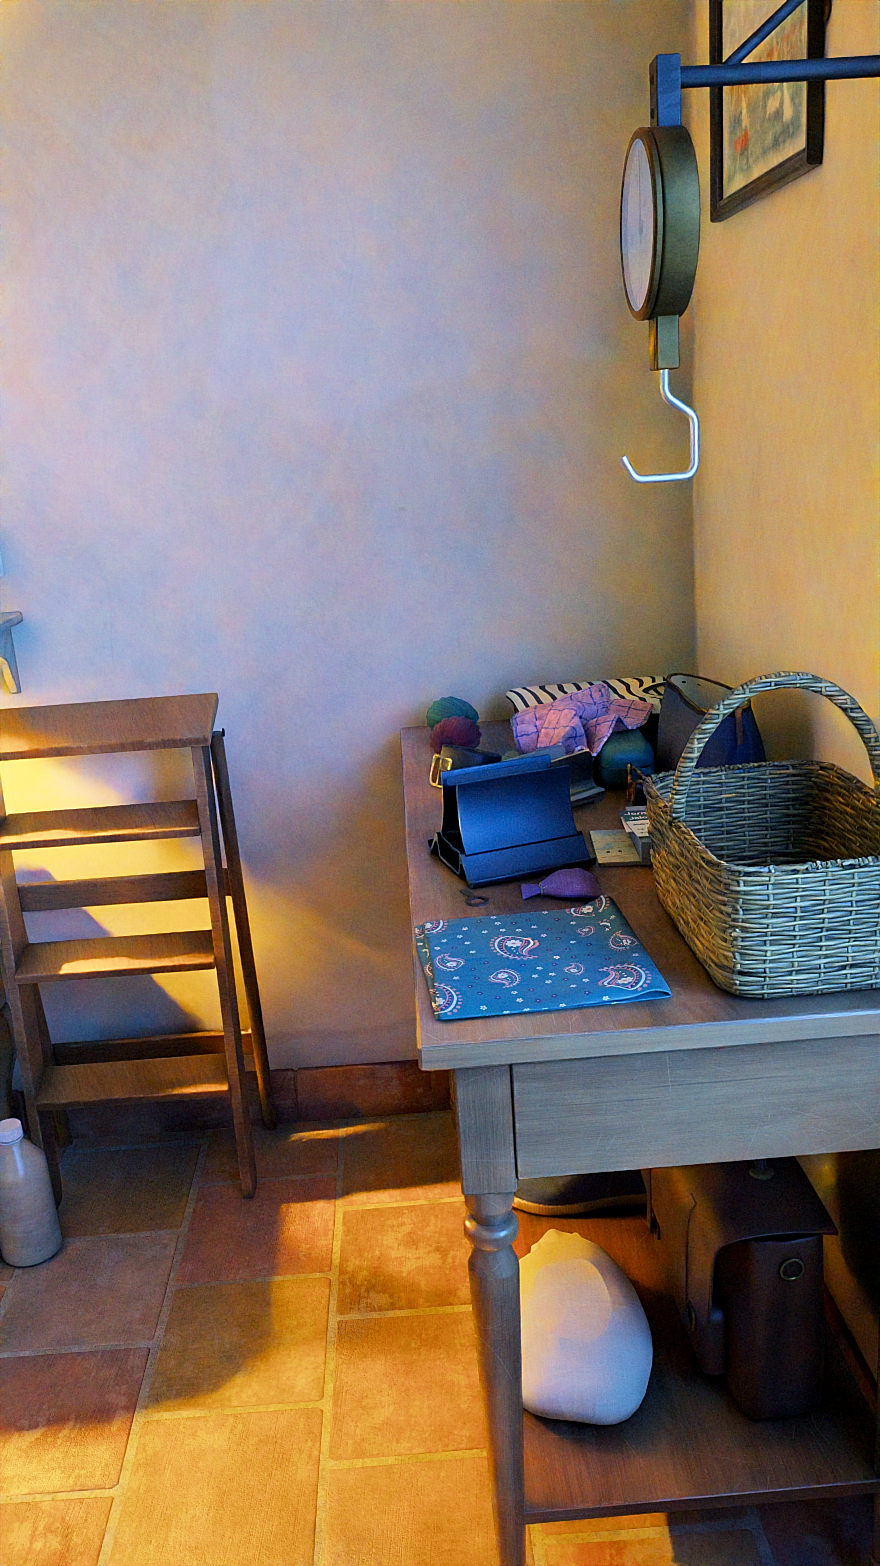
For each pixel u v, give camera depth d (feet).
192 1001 7.322
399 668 6.764
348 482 6.456
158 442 6.360
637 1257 5.219
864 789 3.847
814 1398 4.274
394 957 7.283
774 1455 4.183
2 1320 6.002
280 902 7.152
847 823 3.986
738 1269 4.198
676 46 5.895
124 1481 5.022
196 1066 6.744
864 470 4.230
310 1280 6.140
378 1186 6.860
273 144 5.961
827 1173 5.220
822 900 3.298
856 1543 4.509
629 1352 4.421
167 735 6.189
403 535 6.549
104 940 6.638
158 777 6.900
